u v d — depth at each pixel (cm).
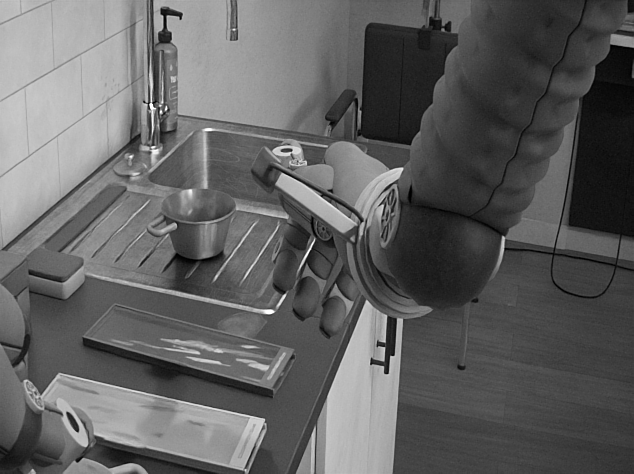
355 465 165.0
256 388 118.3
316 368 124.3
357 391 158.3
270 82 294.1
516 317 348.3
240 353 124.1
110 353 124.8
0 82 143.5
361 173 73.4
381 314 176.4
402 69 335.6
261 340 129.7
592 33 46.6
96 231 158.0
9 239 151.3
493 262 58.5
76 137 170.9
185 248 148.9
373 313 166.5
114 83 184.2
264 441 110.2
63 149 166.5
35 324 130.0
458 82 52.0
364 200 66.7
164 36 194.3
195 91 230.9
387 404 199.5
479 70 50.2
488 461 273.3
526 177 52.9
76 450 51.0
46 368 120.7
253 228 161.9
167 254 151.9
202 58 233.2
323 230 74.1
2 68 143.6
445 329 338.7
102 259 149.3
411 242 57.4
